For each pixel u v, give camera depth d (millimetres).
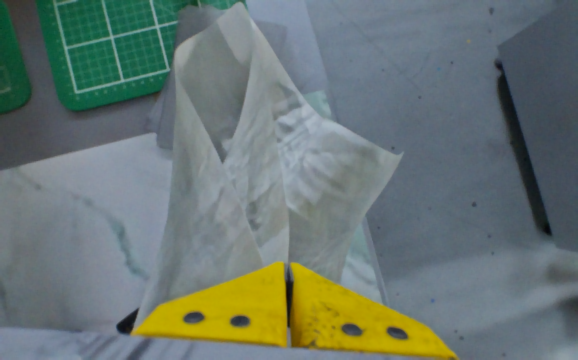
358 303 74
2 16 290
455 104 1208
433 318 1169
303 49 300
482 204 1194
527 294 1185
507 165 1204
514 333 1176
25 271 281
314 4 1208
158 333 51
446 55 1216
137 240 286
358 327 58
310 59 300
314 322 60
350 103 1195
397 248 1177
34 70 291
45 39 289
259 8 300
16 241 282
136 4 293
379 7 1216
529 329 1179
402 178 1189
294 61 294
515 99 1126
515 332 1177
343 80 1199
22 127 288
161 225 287
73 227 285
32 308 280
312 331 57
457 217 1189
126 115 292
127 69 291
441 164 1196
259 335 53
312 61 300
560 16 889
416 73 1209
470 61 1218
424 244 1180
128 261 285
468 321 1173
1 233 282
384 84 1203
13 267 281
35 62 291
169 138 291
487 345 1171
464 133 1204
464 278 1180
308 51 300
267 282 89
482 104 1212
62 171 286
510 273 1186
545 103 1012
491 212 1194
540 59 989
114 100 289
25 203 284
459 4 1227
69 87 288
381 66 1206
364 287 290
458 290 1177
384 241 1176
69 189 286
